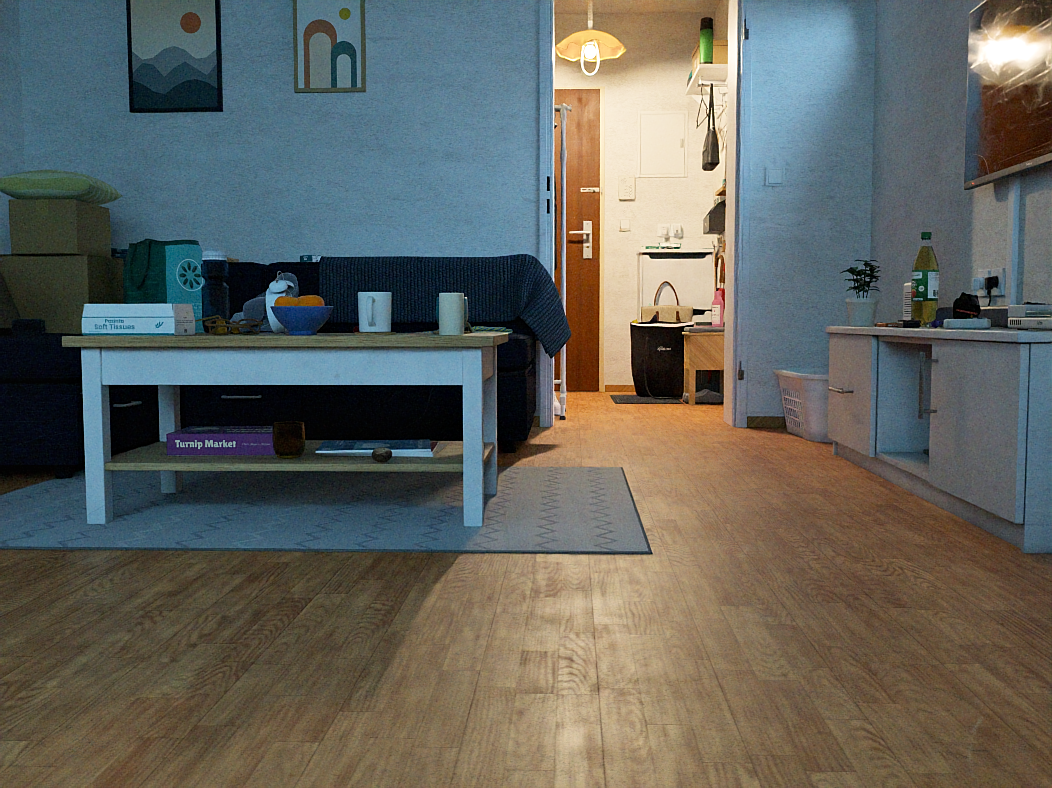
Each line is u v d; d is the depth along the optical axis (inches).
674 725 48.98
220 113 183.50
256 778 43.40
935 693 53.11
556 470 130.33
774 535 91.94
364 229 183.99
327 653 59.64
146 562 82.12
